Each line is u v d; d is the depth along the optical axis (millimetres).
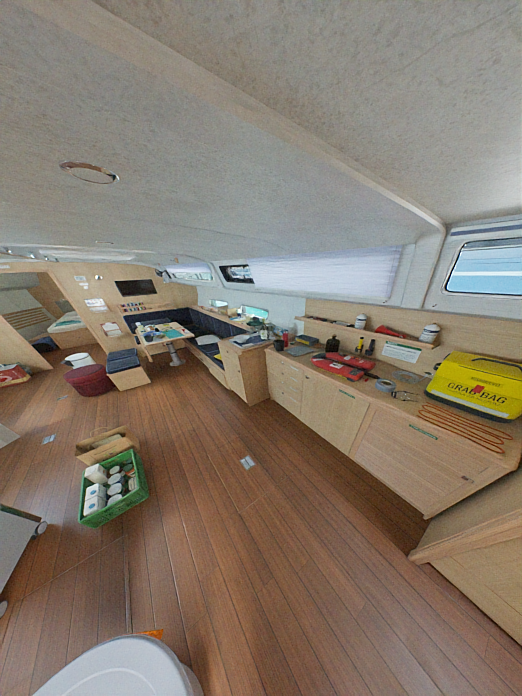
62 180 400
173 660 506
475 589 768
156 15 147
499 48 165
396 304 944
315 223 667
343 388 1129
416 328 1128
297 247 994
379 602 837
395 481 1134
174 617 823
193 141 282
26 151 307
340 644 748
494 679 673
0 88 204
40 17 136
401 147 287
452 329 1000
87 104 223
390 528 1070
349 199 433
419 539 1023
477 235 593
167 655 510
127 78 177
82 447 1451
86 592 899
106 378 2414
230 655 736
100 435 1499
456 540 685
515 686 661
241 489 1295
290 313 2081
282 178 383
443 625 777
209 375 2752
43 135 272
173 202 515
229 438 1696
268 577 919
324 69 184
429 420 862
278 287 1446
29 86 202
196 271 2283
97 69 169
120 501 1134
